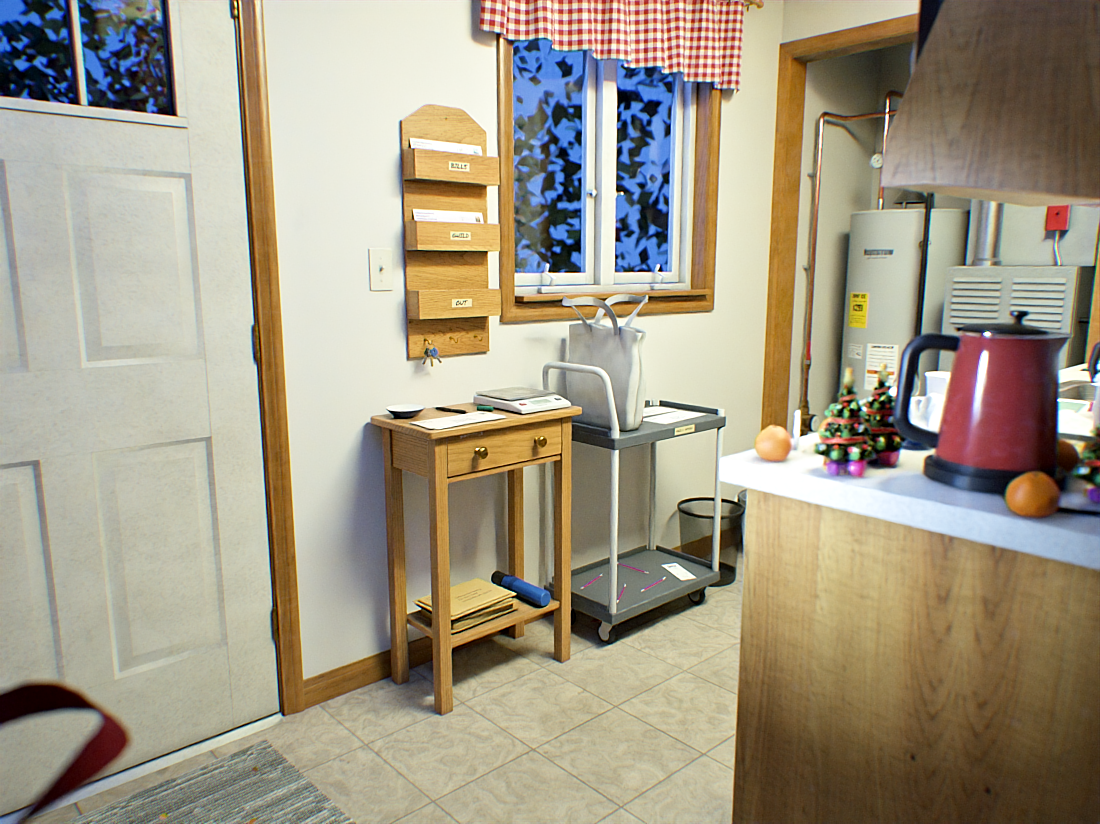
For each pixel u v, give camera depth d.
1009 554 1.013
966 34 0.977
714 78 2.957
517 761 2.030
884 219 3.419
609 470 2.997
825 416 4.006
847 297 3.664
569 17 2.515
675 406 2.984
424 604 2.348
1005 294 2.998
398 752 2.067
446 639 2.206
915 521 1.084
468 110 2.374
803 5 3.261
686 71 2.955
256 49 1.934
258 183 1.984
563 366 2.547
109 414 1.841
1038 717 1.012
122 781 1.947
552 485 2.810
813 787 1.269
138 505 1.911
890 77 3.879
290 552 2.167
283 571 2.166
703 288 3.223
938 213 3.341
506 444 2.259
